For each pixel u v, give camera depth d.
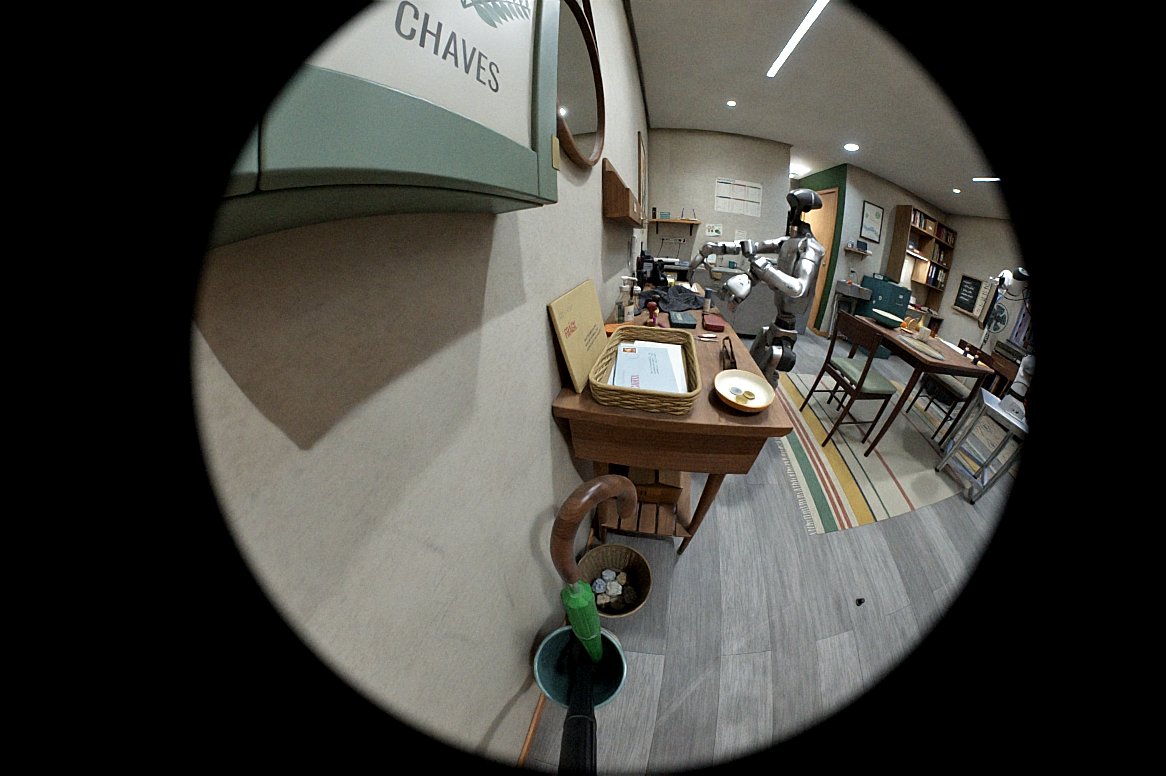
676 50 0.770
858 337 0.868
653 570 0.669
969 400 0.525
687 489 0.785
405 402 0.128
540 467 0.356
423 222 0.124
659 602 0.556
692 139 2.015
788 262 0.673
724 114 1.493
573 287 0.450
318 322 0.066
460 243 0.165
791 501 0.835
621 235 0.922
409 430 0.130
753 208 2.238
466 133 0.075
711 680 0.279
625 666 0.208
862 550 0.495
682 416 0.354
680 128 1.975
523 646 0.232
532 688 0.215
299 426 0.054
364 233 0.084
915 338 0.799
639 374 0.434
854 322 0.895
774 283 0.598
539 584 0.330
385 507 0.099
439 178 0.072
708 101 1.329
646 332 0.581
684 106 1.481
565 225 0.374
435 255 0.143
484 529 0.205
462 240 0.167
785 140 1.654
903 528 0.467
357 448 0.088
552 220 0.325
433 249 0.139
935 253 1.353
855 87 0.507
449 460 0.169
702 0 0.349
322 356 0.070
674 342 0.571
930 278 1.515
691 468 0.427
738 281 0.697
